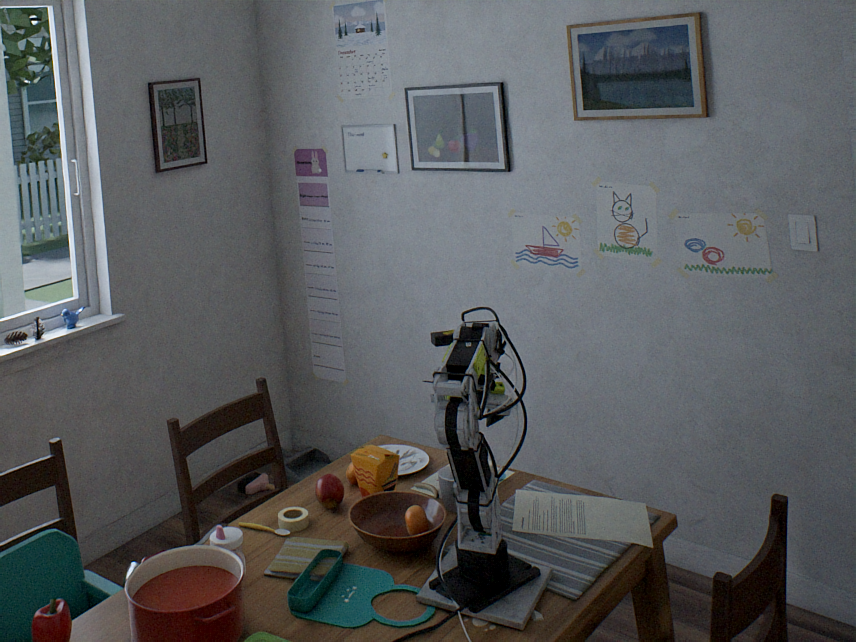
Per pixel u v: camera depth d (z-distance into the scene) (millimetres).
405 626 2034
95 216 4130
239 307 4655
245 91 4756
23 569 2458
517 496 2533
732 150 3396
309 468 4620
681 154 3505
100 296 4145
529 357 3964
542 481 2618
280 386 4837
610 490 3793
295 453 4812
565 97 3770
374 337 4481
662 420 3636
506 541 2326
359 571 2238
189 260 4435
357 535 2403
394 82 4296
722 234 3439
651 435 3668
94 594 2501
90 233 4133
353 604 2118
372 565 2267
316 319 4709
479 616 2040
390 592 2157
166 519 4260
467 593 2084
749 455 3456
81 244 4116
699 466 3568
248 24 4795
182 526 4187
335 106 4530
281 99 4755
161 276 4310
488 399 2331
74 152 4111
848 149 3182
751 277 3393
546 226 3864
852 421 3250
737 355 3447
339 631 2036
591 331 3781
